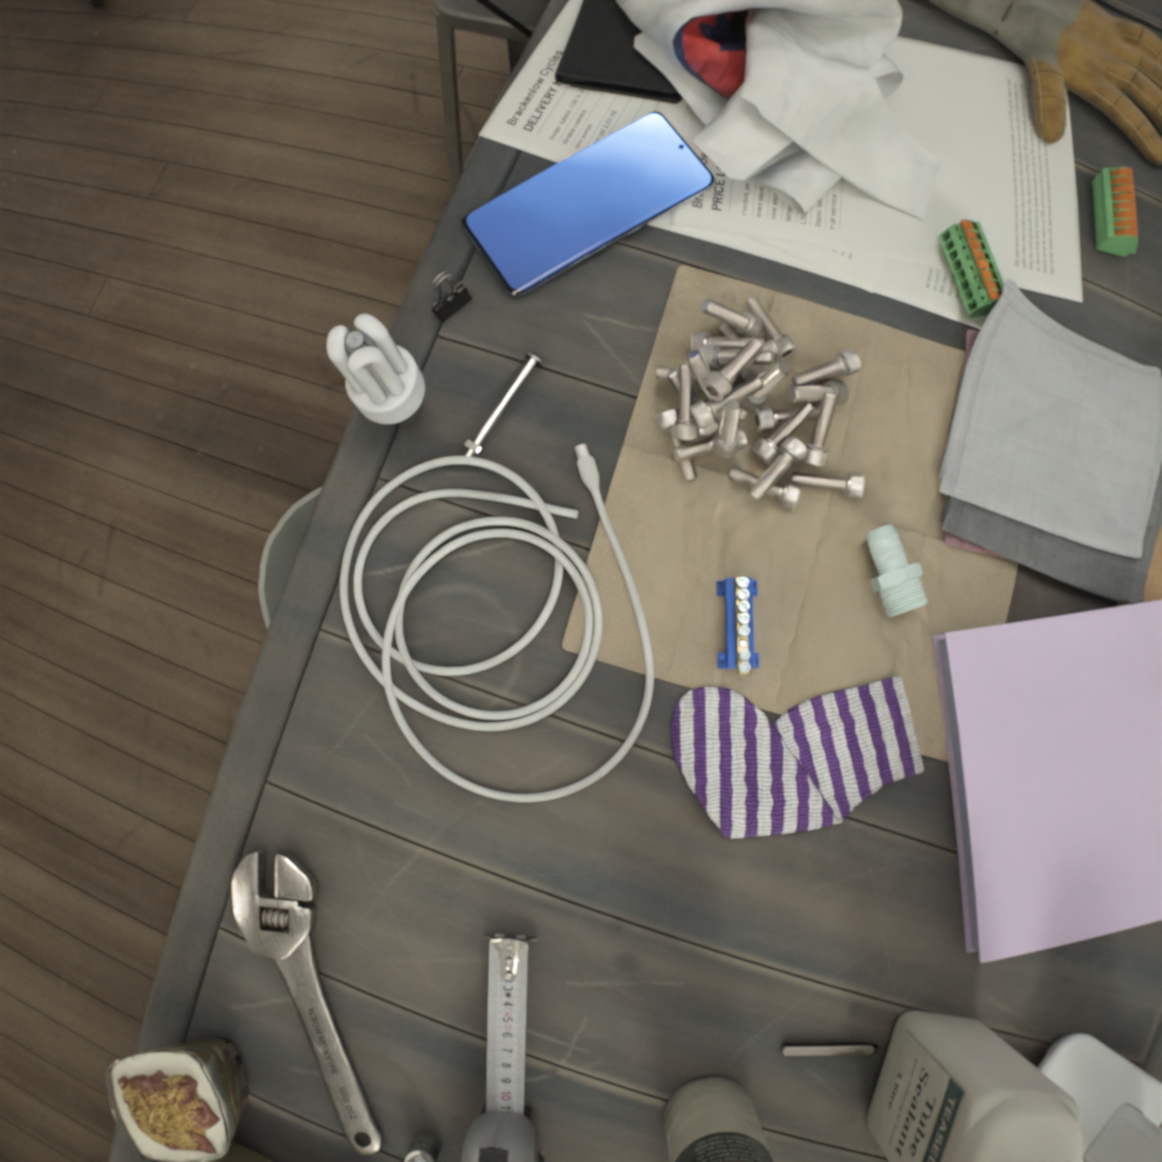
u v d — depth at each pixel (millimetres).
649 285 575
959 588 541
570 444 562
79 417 1511
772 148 543
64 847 1405
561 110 596
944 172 580
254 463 1485
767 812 512
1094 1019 501
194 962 524
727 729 532
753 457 555
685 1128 446
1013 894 488
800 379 534
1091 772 493
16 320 1546
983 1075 387
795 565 544
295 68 1600
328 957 523
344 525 559
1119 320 564
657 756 535
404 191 1547
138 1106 436
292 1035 516
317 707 545
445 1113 507
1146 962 505
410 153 1559
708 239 578
